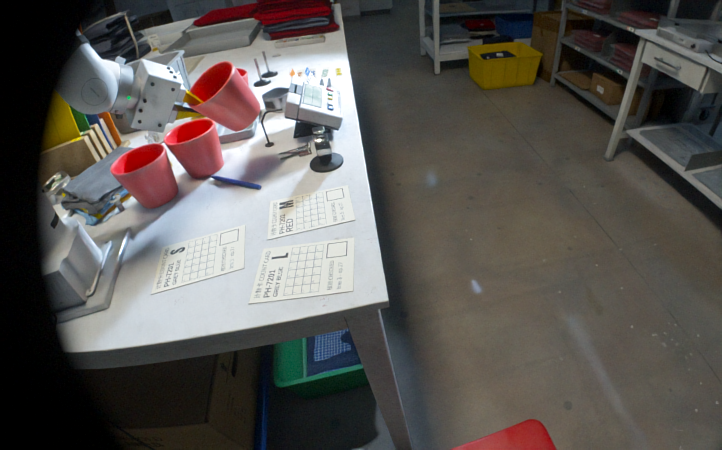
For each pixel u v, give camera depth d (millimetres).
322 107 769
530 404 1161
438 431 1106
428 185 2145
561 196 2025
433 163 2333
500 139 2552
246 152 770
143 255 531
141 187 581
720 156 1822
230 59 1367
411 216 1929
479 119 2808
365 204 615
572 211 1922
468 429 1108
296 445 1072
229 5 4987
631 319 1392
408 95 3225
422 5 3749
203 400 788
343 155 744
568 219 1873
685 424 1054
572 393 1180
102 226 589
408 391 1213
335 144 782
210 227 580
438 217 1916
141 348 410
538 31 3321
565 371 1244
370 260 515
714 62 1393
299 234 562
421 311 1465
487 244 1750
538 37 3345
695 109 2203
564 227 1827
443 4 5774
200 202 635
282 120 888
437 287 1557
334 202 620
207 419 759
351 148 766
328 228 571
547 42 3230
